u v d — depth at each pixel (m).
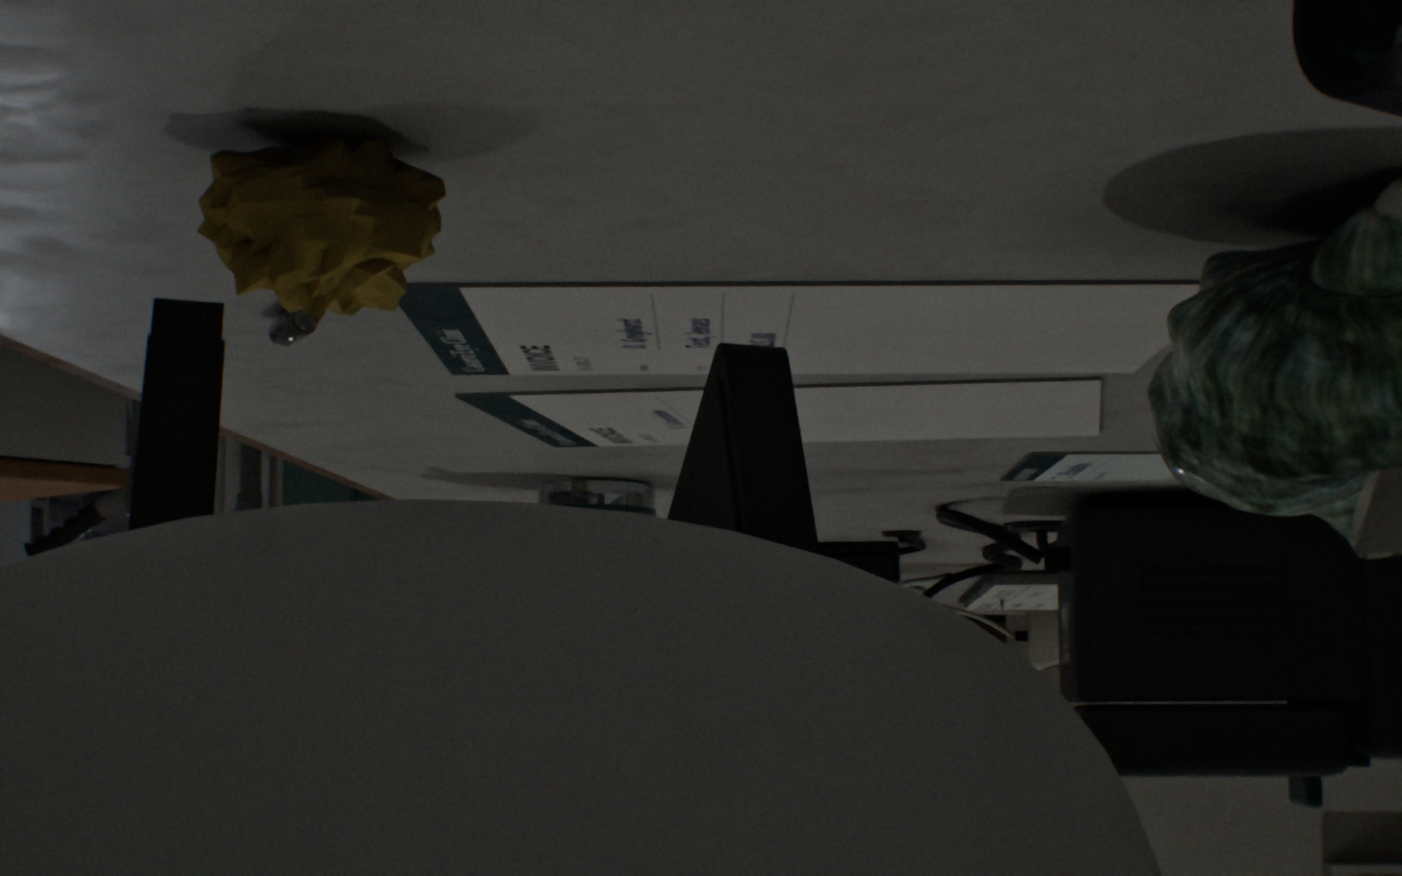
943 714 0.110
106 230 0.514
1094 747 0.121
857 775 0.104
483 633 0.103
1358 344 0.452
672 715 0.102
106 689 0.101
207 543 0.108
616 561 0.109
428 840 0.095
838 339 0.658
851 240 0.527
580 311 0.611
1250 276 0.487
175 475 0.126
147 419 0.129
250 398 0.784
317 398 0.784
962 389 0.759
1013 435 0.884
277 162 0.426
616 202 0.487
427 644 0.102
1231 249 0.539
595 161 0.451
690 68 0.387
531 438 0.898
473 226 0.511
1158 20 0.361
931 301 0.598
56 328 0.642
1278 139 0.436
